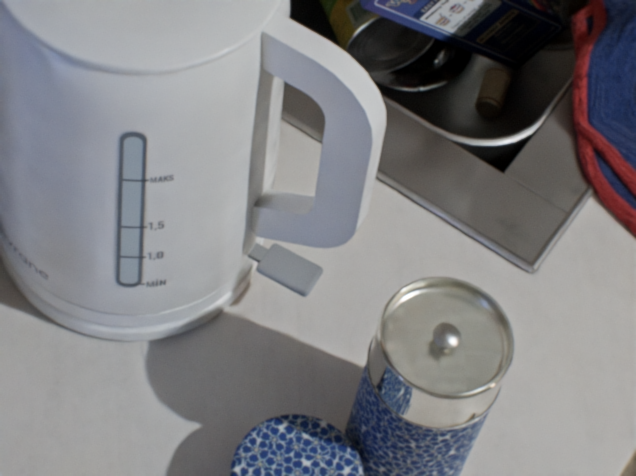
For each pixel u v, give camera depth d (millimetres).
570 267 972
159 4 723
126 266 834
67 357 899
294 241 858
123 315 882
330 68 734
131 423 881
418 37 1226
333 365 916
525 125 1237
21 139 783
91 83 722
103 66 710
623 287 969
